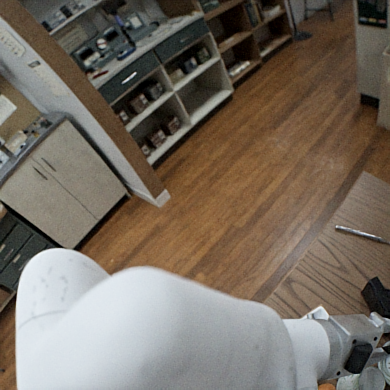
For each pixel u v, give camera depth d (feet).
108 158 5.799
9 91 4.770
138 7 4.276
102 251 6.626
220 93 5.934
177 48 4.312
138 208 6.479
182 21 3.944
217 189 5.309
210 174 5.564
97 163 5.641
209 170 5.622
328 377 0.775
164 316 0.358
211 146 5.855
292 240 3.986
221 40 5.234
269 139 4.894
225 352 0.413
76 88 3.497
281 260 4.015
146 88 5.260
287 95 4.926
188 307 0.380
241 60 6.010
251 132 5.270
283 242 4.082
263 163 4.811
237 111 5.772
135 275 0.414
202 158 5.882
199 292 0.433
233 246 4.661
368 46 2.136
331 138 3.901
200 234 5.179
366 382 0.940
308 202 3.963
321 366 0.736
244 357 0.450
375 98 3.016
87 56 4.733
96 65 4.714
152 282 0.391
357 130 3.506
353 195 1.503
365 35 1.983
